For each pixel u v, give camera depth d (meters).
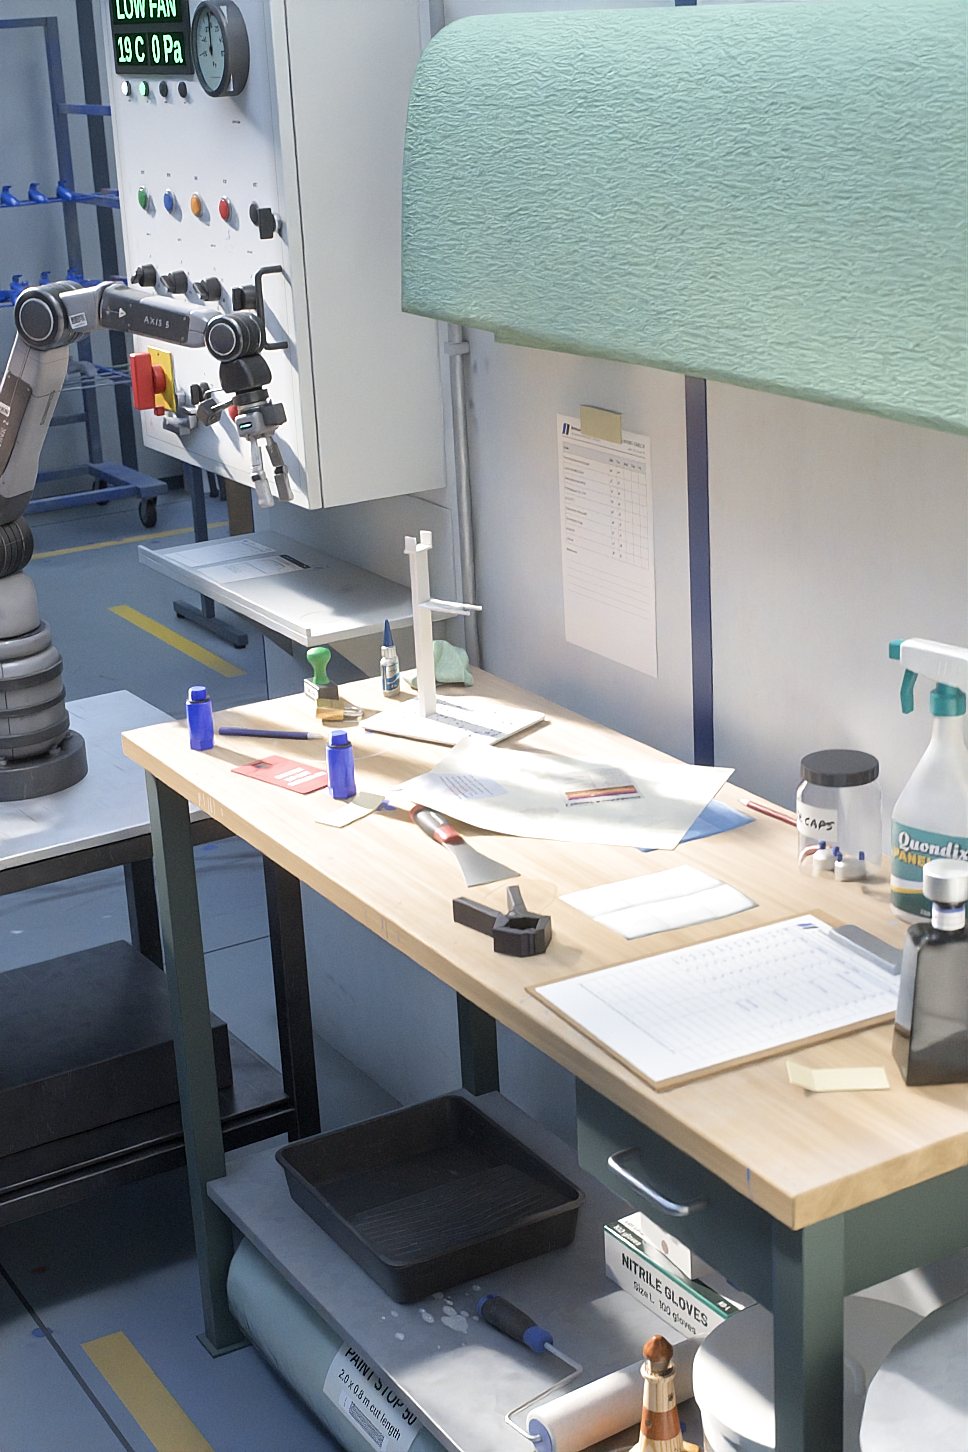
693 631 2.625
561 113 2.436
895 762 2.344
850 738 2.404
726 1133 1.739
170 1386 2.949
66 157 7.735
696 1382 2.067
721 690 2.603
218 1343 3.014
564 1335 2.565
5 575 3.094
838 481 2.333
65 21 7.722
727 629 2.567
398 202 2.948
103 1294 3.169
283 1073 3.244
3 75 7.661
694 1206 1.806
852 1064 1.837
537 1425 2.337
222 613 6.643
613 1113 1.923
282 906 3.135
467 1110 2.973
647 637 2.717
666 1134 1.790
